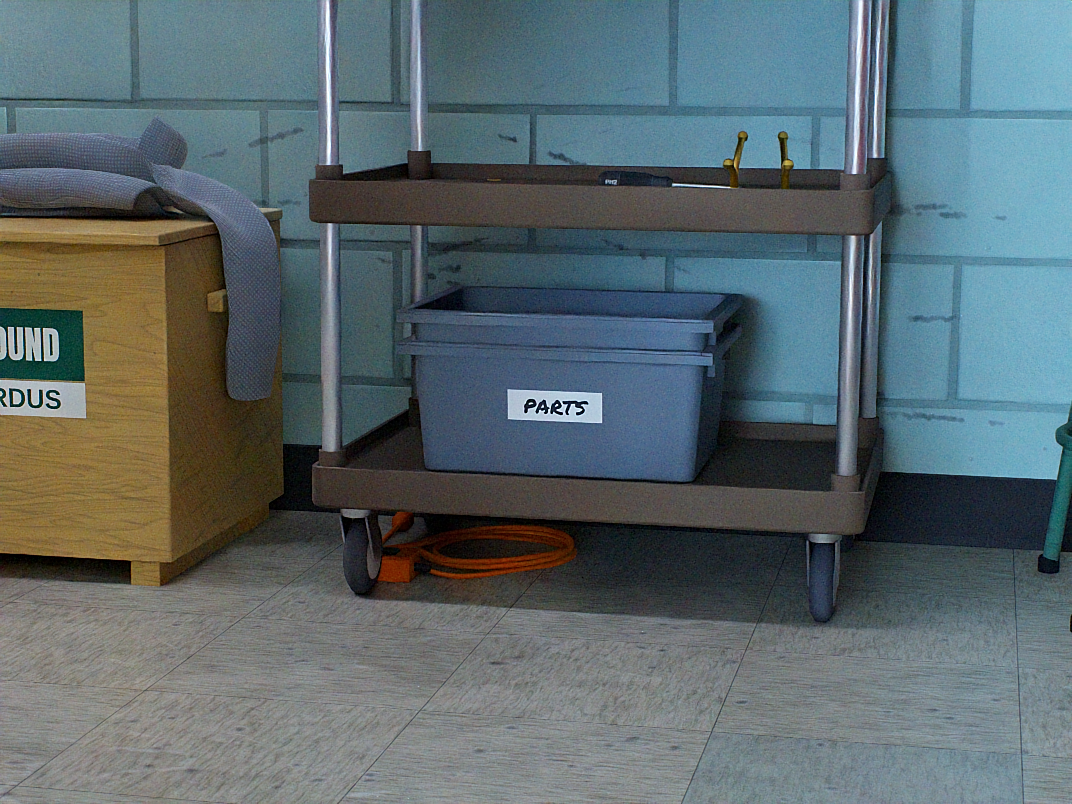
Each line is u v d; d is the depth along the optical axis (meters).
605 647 2.414
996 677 2.307
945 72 2.839
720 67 2.902
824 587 2.483
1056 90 2.811
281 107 3.046
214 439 2.792
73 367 2.645
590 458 2.608
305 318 3.089
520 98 2.967
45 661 2.346
